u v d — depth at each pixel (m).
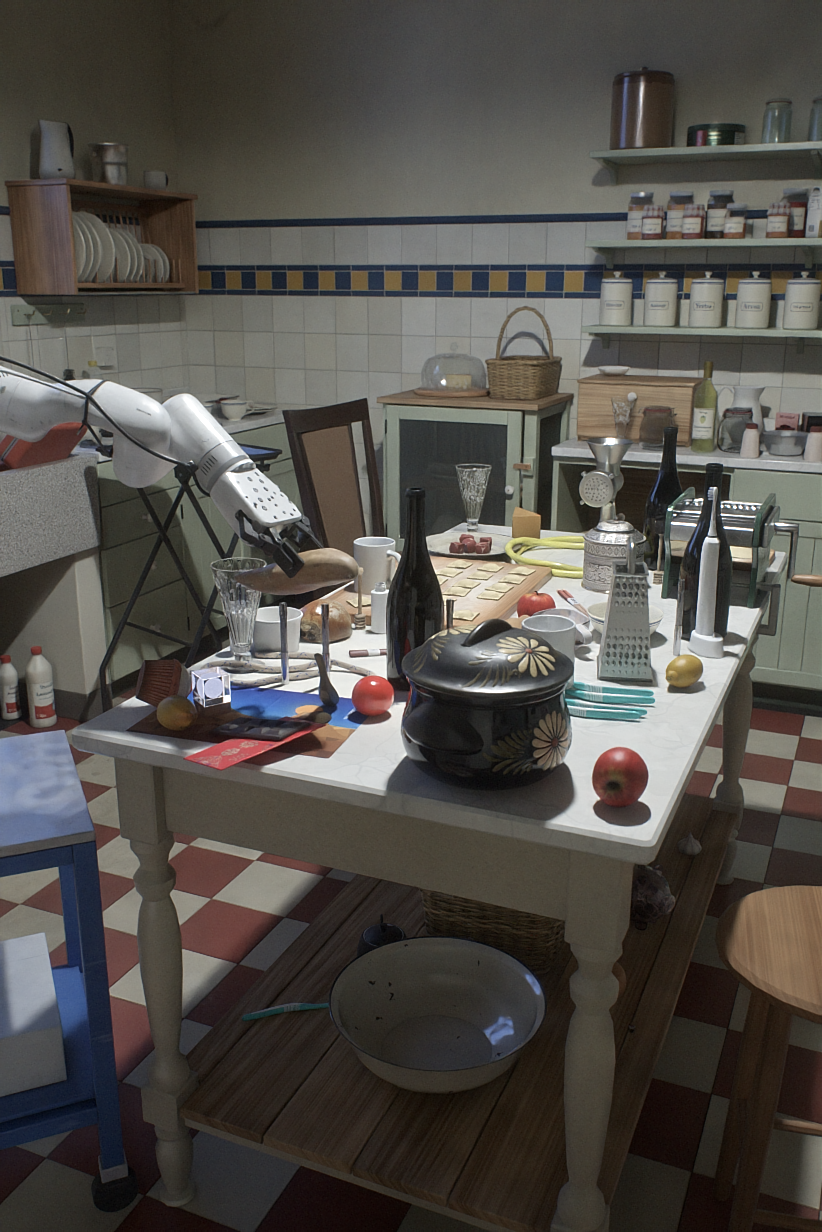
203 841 2.902
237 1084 1.736
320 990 1.967
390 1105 1.699
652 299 3.877
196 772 1.437
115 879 2.716
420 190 4.323
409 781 1.358
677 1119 1.944
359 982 1.866
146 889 1.589
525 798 1.314
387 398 4.080
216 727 1.518
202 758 1.406
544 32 3.991
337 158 4.422
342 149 4.404
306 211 4.533
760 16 3.710
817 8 3.640
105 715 1.560
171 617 4.030
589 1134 1.400
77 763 3.368
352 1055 1.802
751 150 3.585
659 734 1.502
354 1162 1.589
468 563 2.318
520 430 3.922
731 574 1.866
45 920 2.540
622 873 1.280
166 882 1.595
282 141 4.494
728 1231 1.553
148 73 4.471
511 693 1.264
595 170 4.047
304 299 4.632
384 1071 1.669
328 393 4.703
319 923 2.173
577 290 4.179
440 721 1.281
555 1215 1.470
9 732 3.596
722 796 2.640
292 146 4.483
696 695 1.645
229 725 1.493
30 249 3.867
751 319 3.764
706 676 1.725
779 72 3.731
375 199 4.404
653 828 1.243
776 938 1.512
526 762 1.294
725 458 3.630
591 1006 1.345
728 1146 1.729
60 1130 1.663
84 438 3.688
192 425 1.524
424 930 2.151
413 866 1.417
